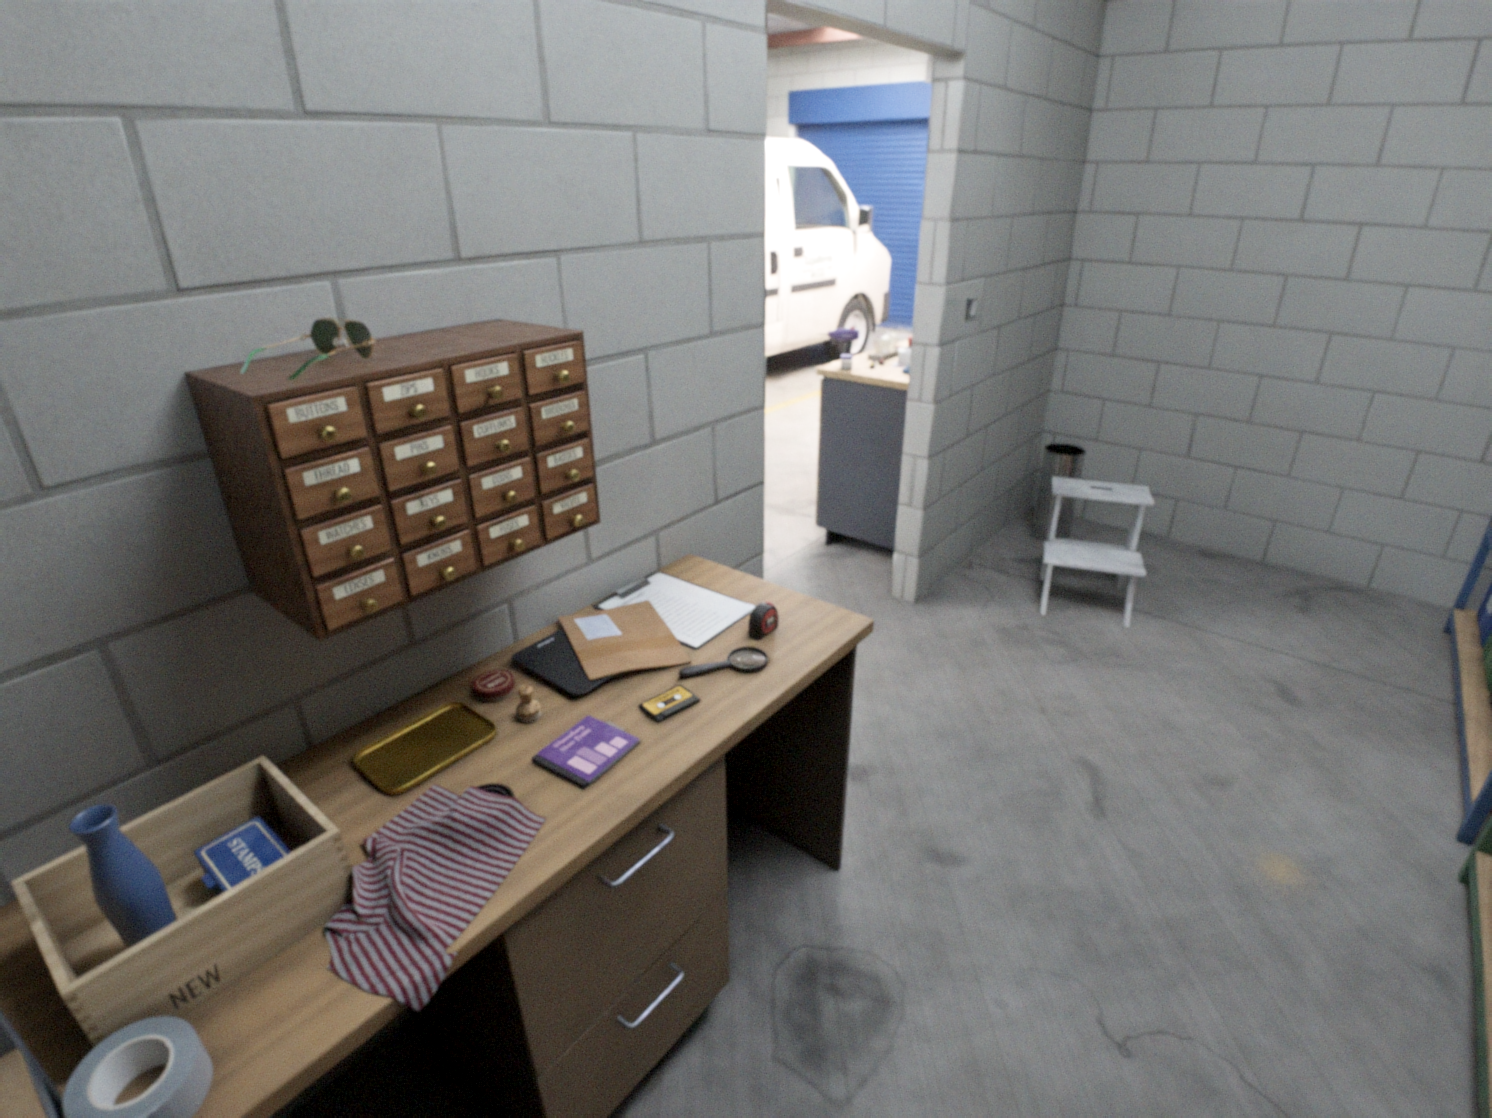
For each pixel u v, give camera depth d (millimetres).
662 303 1759
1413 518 3335
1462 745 2395
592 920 1244
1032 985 1793
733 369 2021
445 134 1264
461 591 1540
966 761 2507
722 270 1887
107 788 1123
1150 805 2314
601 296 1617
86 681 1067
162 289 1018
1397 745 2533
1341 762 2465
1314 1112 1509
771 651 1641
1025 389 3854
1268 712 2711
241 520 1122
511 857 1137
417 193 1255
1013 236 3234
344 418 1019
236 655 1226
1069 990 1778
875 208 9439
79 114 899
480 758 1339
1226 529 3846
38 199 890
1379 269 3118
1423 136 2884
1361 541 3494
